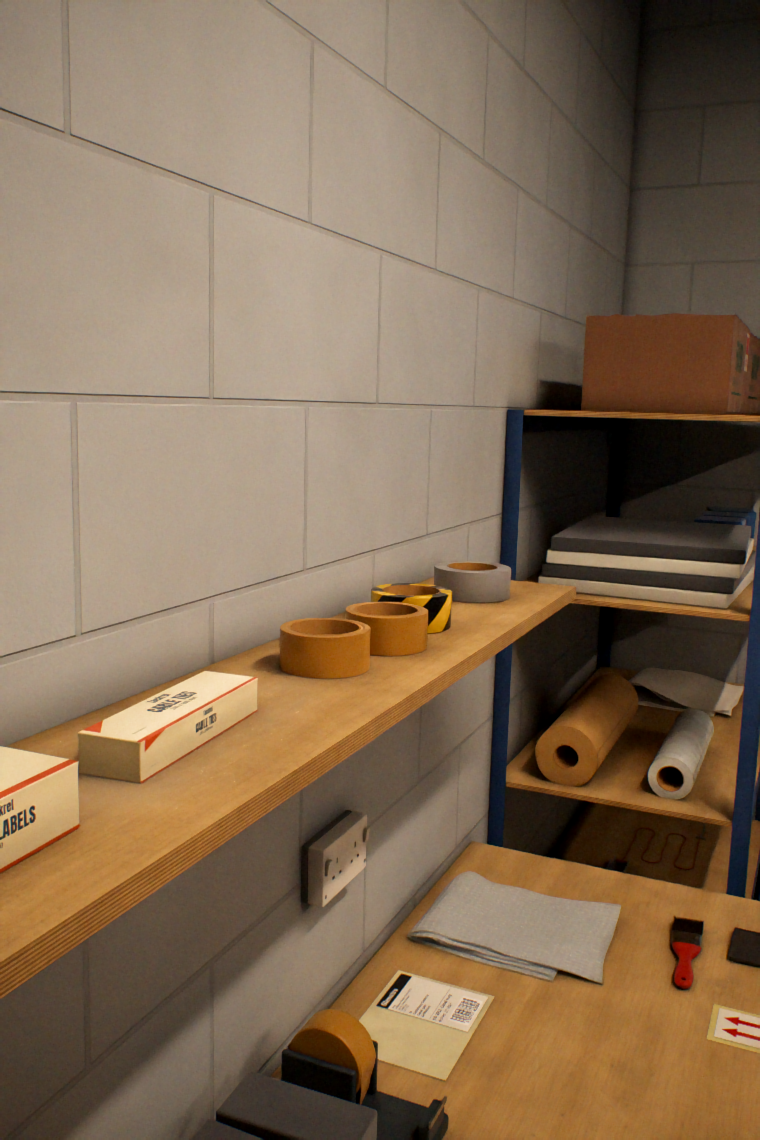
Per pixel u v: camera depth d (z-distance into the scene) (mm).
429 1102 1348
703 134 2981
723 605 2041
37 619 900
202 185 1069
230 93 1101
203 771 826
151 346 1014
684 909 1891
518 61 1993
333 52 1303
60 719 940
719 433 3075
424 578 1772
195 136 1050
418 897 1893
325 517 1401
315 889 1423
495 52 1866
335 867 1449
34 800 664
